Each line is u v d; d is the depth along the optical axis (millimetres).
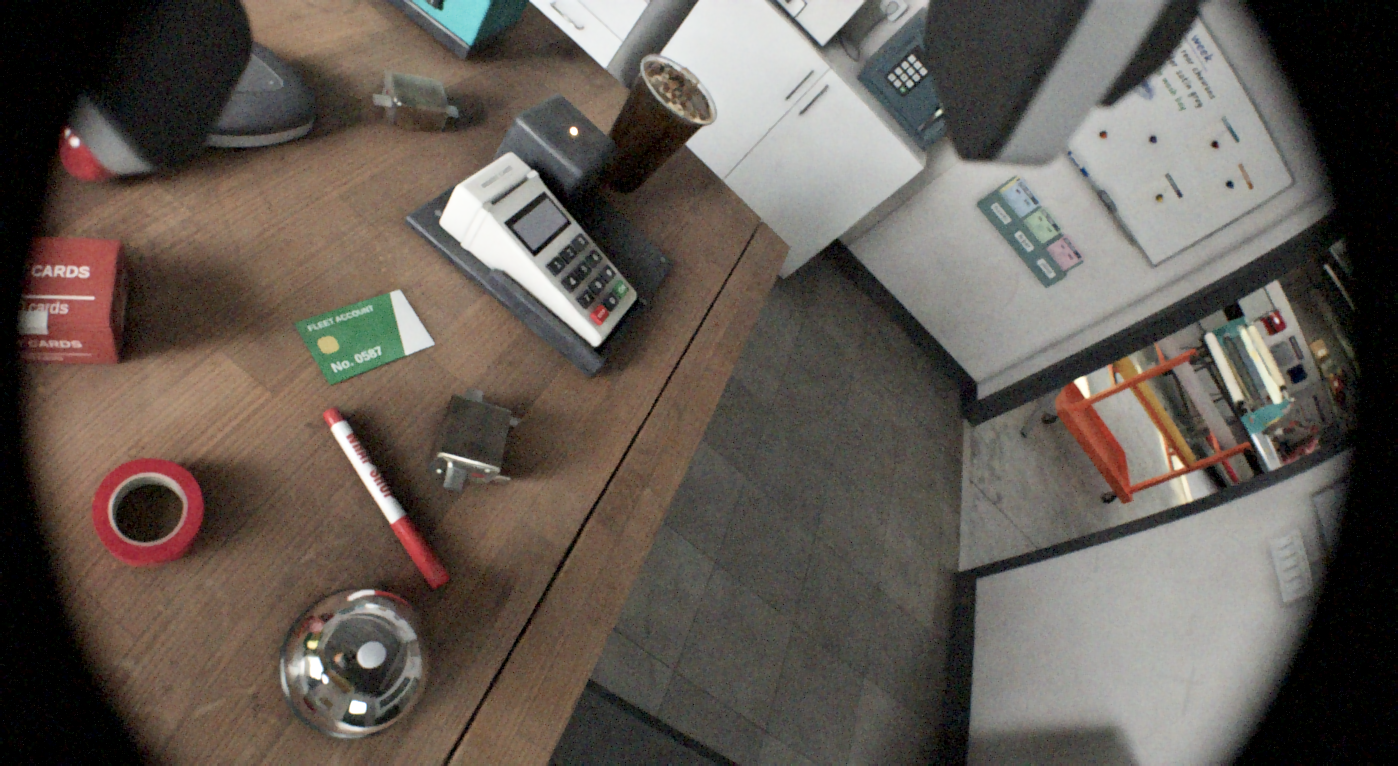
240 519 323
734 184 2388
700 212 765
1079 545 1991
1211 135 2010
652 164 645
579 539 454
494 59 658
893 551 2194
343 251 441
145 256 348
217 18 50
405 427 411
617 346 569
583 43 1998
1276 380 6027
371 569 356
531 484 450
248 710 282
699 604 1578
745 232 810
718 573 1663
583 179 548
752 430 2028
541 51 720
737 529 1781
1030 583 2059
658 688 1396
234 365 358
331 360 399
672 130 599
